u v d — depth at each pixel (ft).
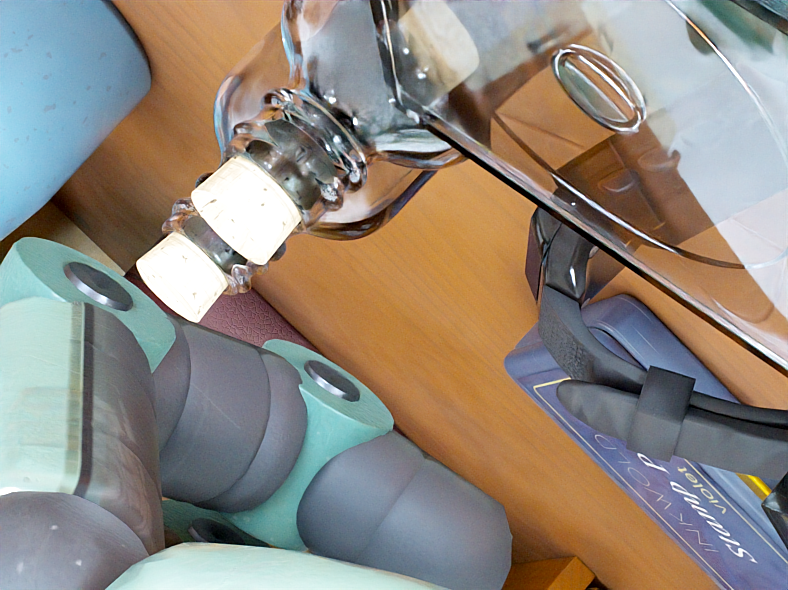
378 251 2.063
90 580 0.381
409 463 0.565
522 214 1.740
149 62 2.116
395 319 2.186
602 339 1.685
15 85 2.007
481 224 1.820
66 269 0.518
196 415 0.529
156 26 2.023
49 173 2.059
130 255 2.767
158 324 0.525
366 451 0.562
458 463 2.424
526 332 1.943
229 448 0.538
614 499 2.127
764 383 1.655
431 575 0.557
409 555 0.557
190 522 0.571
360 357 2.379
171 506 0.578
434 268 1.987
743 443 1.199
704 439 1.210
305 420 0.554
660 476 1.797
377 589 0.372
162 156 2.331
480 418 2.237
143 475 0.432
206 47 1.969
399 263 2.046
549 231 1.220
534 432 2.146
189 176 2.316
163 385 0.522
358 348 2.358
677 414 1.189
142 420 0.461
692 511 1.807
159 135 2.280
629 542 2.199
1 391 0.447
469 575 0.559
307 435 0.557
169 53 2.055
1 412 0.435
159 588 0.372
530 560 2.519
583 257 1.218
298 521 0.565
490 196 1.759
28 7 2.023
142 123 2.291
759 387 1.667
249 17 1.836
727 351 1.658
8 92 2.004
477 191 1.771
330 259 2.188
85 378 0.457
